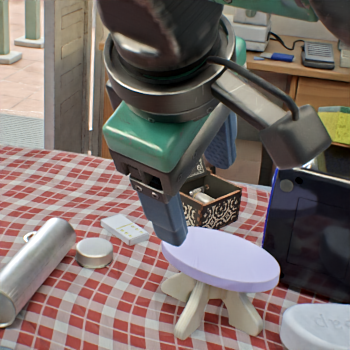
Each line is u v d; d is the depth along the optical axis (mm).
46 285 496
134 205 640
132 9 223
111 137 268
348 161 497
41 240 492
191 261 444
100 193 659
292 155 231
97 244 536
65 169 710
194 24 229
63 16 2068
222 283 429
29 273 457
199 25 232
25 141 3045
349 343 421
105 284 504
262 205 664
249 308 456
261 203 669
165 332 454
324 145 234
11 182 663
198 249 460
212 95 250
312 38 2209
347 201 466
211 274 430
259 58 1805
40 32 5032
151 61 236
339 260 487
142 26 228
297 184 479
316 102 1816
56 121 2133
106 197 651
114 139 268
